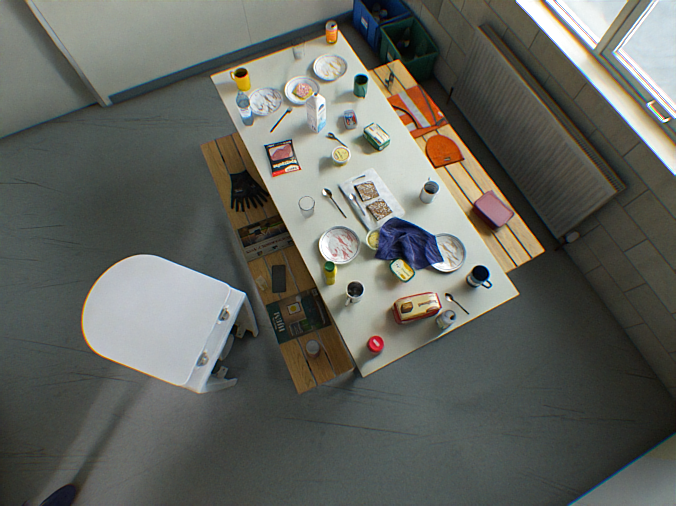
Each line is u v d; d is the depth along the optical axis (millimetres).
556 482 2247
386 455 2284
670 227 1985
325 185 2042
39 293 2578
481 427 2344
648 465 2026
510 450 2302
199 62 3158
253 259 2200
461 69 2780
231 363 2448
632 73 1948
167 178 2890
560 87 2228
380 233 1905
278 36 3283
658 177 1935
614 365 2480
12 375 2397
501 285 1872
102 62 2799
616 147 2073
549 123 2277
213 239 2730
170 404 2359
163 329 1885
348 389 2407
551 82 2269
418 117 2543
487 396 2405
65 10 2417
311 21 3310
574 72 2109
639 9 1795
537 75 2336
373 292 1850
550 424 2355
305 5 3157
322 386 2410
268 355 2468
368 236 1924
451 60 2991
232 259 2682
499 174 2949
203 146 2457
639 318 2404
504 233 2286
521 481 2247
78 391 2374
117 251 2688
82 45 2638
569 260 2721
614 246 2353
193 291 1952
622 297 2458
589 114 2135
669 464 1930
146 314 1908
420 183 2056
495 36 2443
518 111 2463
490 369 2461
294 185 2039
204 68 3211
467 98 2848
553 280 2669
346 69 2291
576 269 2699
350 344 1766
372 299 1839
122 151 2965
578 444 2318
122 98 3098
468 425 2346
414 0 3081
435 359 2476
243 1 2897
